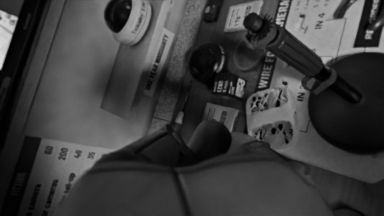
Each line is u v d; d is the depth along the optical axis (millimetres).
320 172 457
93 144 672
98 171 65
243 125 600
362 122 398
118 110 587
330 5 518
